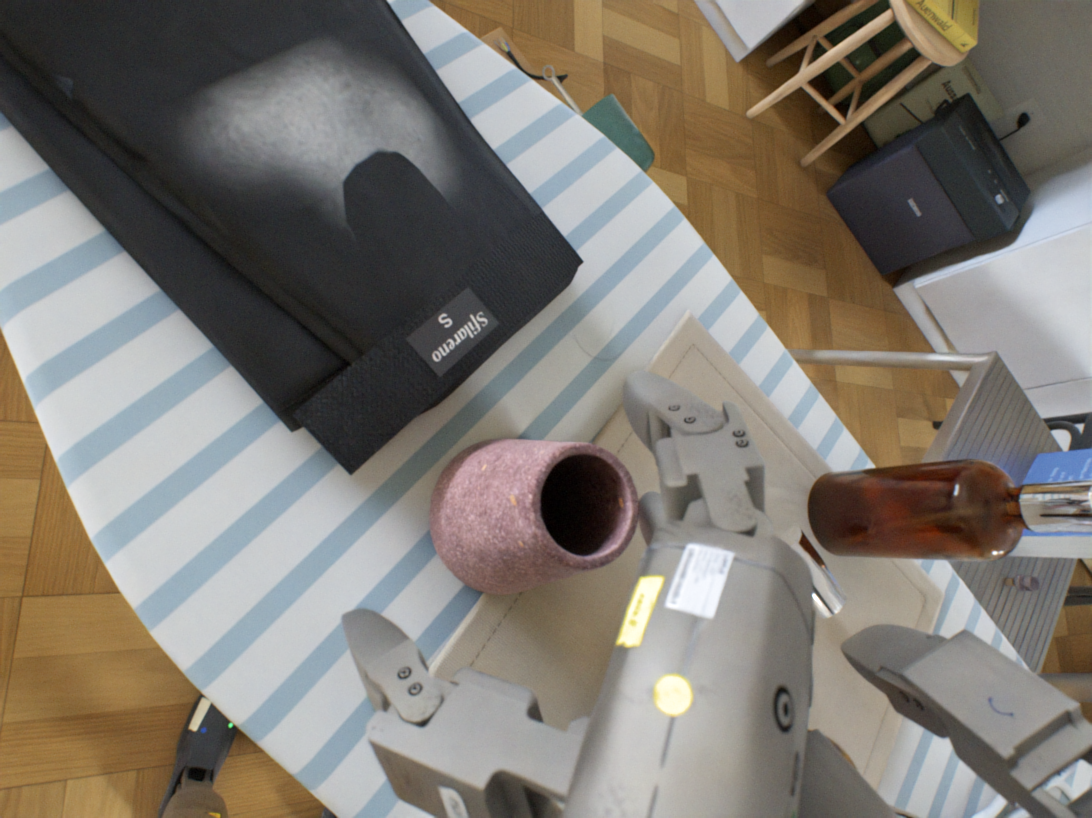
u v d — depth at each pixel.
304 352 0.262
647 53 1.693
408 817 0.264
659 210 0.391
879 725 0.394
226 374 0.264
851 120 1.739
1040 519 0.297
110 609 0.952
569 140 0.369
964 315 1.853
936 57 1.487
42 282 0.241
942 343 2.009
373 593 0.274
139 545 0.239
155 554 0.241
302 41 0.280
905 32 1.464
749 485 0.175
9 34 0.234
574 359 0.343
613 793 0.115
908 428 1.905
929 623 0.432
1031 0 1.757
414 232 0.284
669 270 0.386
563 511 0.290
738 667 0.121
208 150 0.255
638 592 0.140
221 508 0.254
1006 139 2.002
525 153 0.353
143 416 0.248
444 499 0.279
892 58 1.730
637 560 0.336
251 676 0.248
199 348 0.261
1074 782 0.476
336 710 0.259
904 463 1.866
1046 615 0.705
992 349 1.865
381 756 0.153
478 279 0.296
